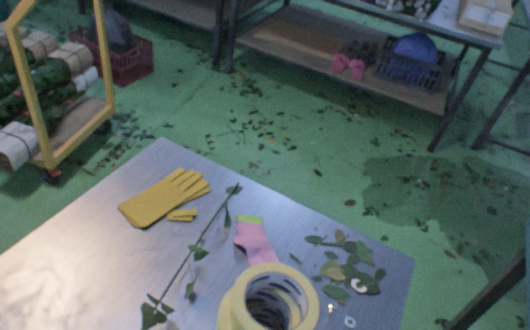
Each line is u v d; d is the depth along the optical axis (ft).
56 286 2.272
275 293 1.667
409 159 8.254
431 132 9.212
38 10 10.909
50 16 10.742
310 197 6.923
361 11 7.609
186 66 9.800
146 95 8.552
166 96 8.643
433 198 7.417
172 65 9.729
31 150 5.581
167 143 3.395
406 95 8.315
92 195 2.828
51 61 6.393
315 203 6.828
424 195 7.443
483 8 6.925
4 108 5.895
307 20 10.794
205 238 2.694
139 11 11.929
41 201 5.950
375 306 2.497
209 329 2.220
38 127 5.251
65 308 2.184
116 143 7.213
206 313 2.289
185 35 11.148
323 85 10.152
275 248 2.722
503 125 10.010
